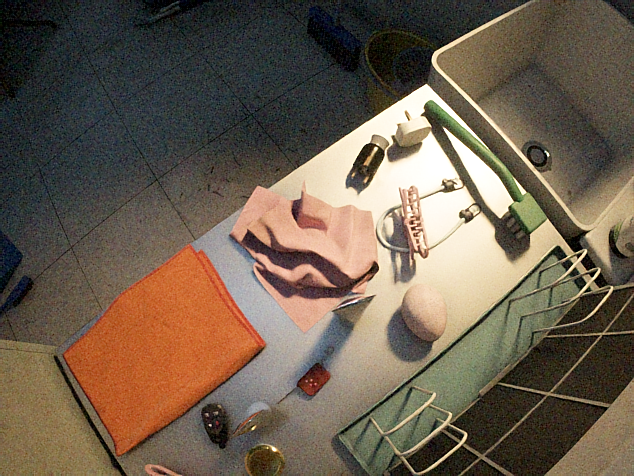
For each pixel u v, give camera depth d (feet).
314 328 1.917
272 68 5.597
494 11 3.666
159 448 1.777
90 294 4.826
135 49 5.841
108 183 5.219
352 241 1.954
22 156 5.428
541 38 3.079
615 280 1.894
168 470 1.701
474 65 2.712
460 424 1.657
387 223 2.038
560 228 2.132
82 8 6.255
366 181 2.034
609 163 3.138
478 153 1.954
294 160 5.201
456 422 1.712
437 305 1.742
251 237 2.021
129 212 5.095
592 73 2.924
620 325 1.288
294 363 1.878
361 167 2.036
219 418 1.757
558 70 3.244
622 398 0.291
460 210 2.045
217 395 1.846
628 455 0.237
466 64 2.620
